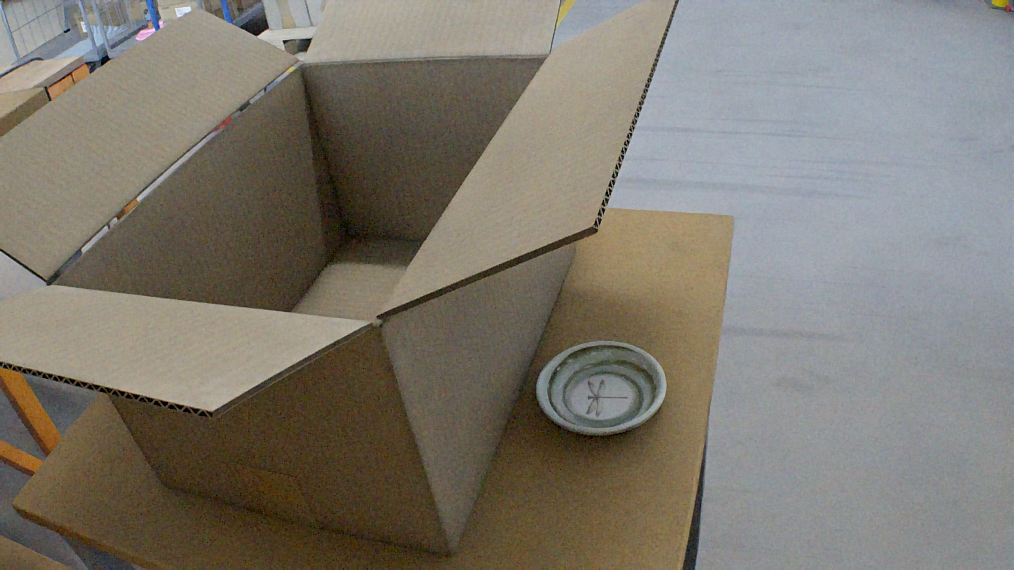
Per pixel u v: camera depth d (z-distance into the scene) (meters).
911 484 1.205
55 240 0.477
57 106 0.552
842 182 1.984
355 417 0.432
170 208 0.565
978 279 1.591
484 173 0.456
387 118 0.723
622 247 0.753
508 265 0.333
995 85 2.385
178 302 0.414
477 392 0.520
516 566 0.488
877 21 2.961
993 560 1.047
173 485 0.569
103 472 0.598
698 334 0.640
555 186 0.367
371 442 0.442
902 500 1.184
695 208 1.972
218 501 0.559
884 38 2.798
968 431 1.266
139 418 0.521
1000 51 2.634
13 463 1.356
